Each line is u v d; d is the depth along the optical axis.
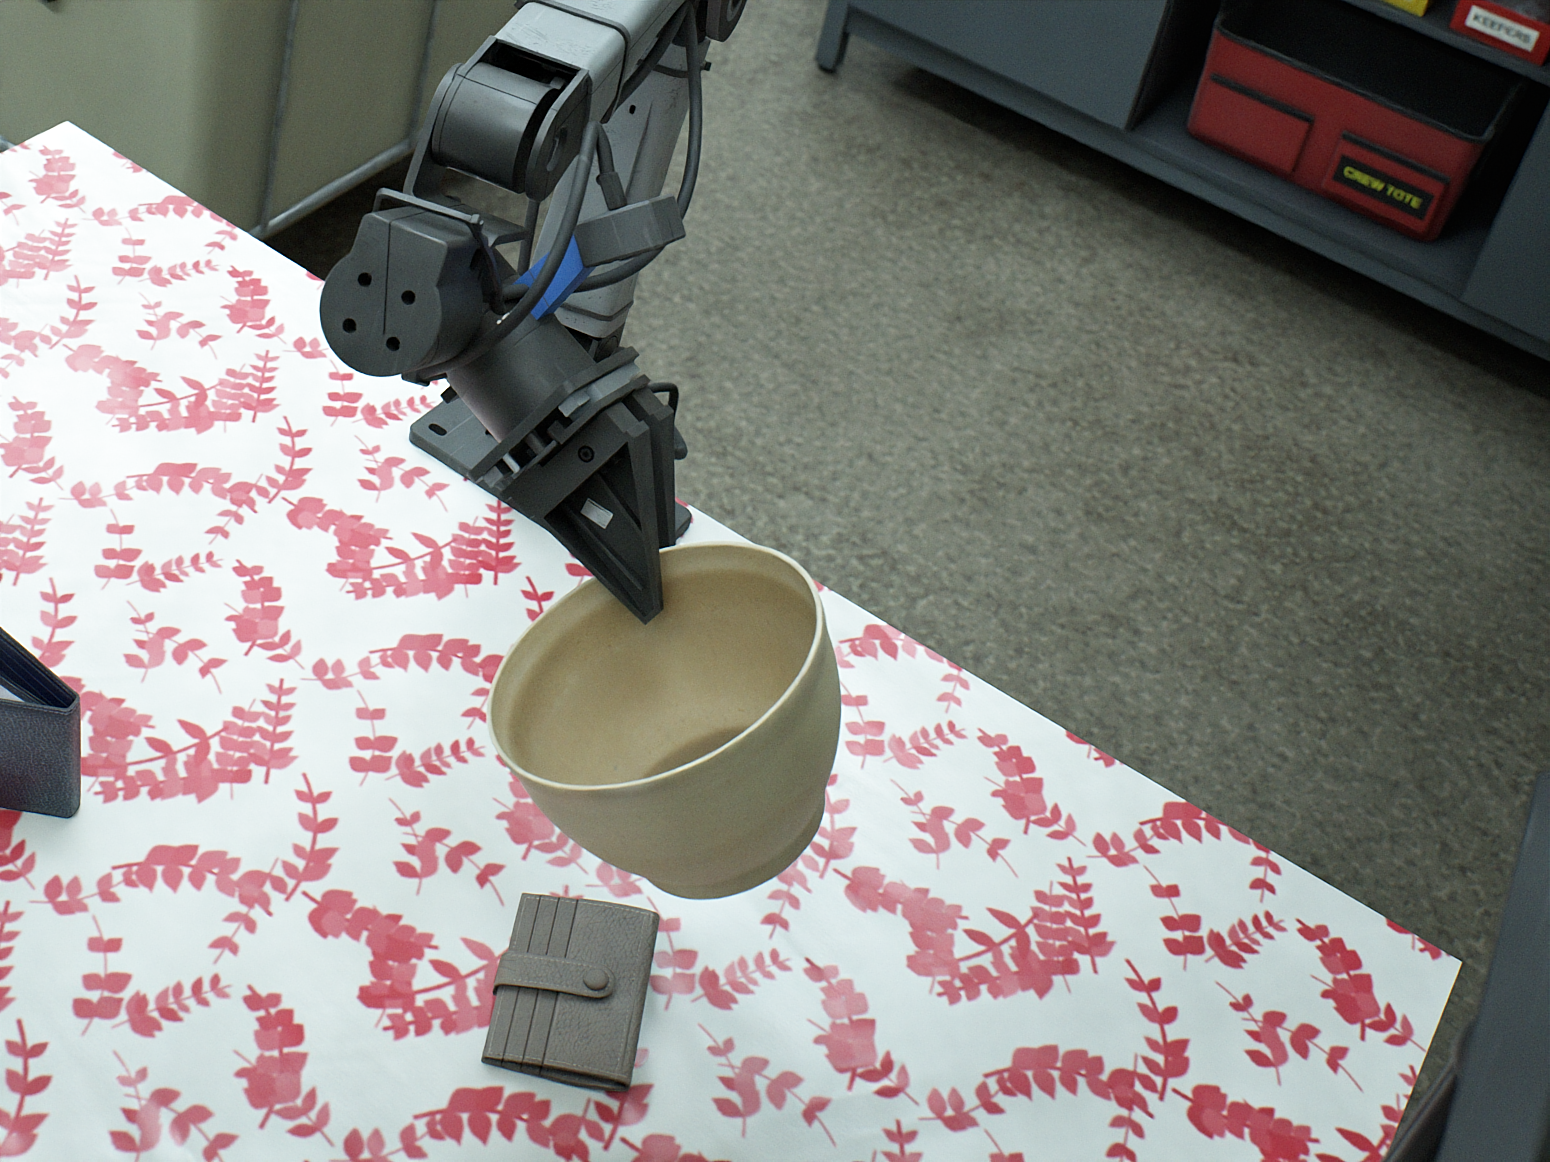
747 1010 1.009
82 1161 0.892
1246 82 3.085
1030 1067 0.999
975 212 3.183
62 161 1.568
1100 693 2.332
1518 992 0.532
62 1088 0.921
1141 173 3.351
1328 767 2.271
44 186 1.537
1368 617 2.496
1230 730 2.305
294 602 1.211
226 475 1.297
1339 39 3.227
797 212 3.118
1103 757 1.186
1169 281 3.088
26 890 1.012
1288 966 1.069
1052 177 3.303
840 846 1.107
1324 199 3.074
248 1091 0.934
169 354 1.391
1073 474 2.668
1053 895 1.095
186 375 1.375
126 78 2.459
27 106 2.626
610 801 0.822
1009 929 1.072
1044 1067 1.000
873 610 2.406
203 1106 0.924
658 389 1.414
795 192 3.165
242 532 1.255
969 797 1.148
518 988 0.993
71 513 1.248
